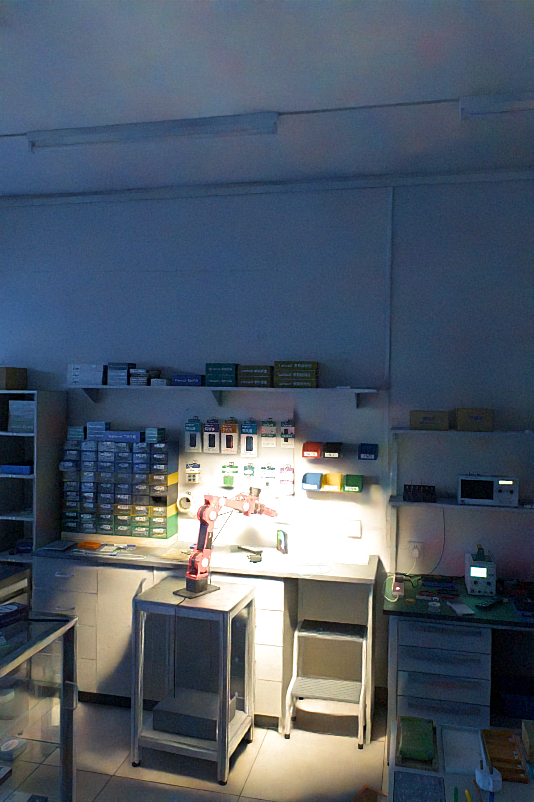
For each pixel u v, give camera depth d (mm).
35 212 4130
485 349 3530
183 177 3743
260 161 3458
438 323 3584
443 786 1692
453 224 3561
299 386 3572
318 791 2870
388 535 3656
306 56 2358
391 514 3616
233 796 2825
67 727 2425
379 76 2499
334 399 3717
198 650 3429
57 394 3975
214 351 3874
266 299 3800
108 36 2245
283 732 3357
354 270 3684
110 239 4017
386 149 3256
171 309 3932
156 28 2189
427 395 3601
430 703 3007
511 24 2131
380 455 3662
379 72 2468
